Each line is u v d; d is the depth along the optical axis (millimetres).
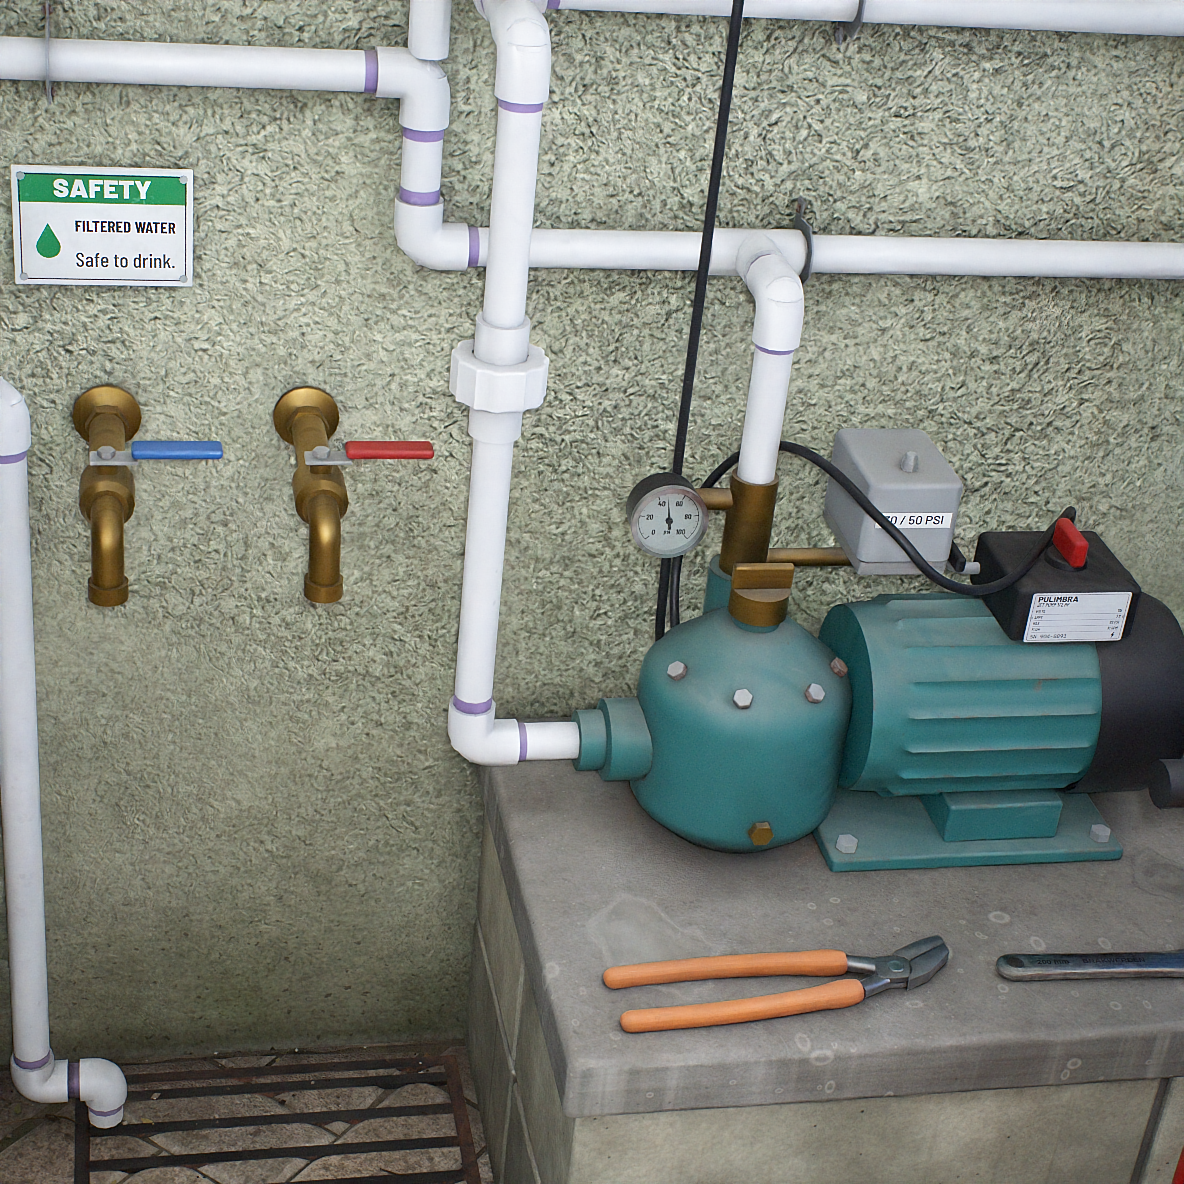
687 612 1696
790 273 1453
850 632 1553
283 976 1802
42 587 1576
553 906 1495
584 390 1580
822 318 1585
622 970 1421
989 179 1555
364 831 1744
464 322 1535
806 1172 1464
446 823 1755
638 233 1495
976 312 1606
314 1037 1843
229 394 1524
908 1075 1419
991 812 1578
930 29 1486
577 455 1606
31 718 1501
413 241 1452
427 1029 1862
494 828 1622
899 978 1443
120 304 1477
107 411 1489
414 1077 1822
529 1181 1566
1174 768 1200
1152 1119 1513
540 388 1377
